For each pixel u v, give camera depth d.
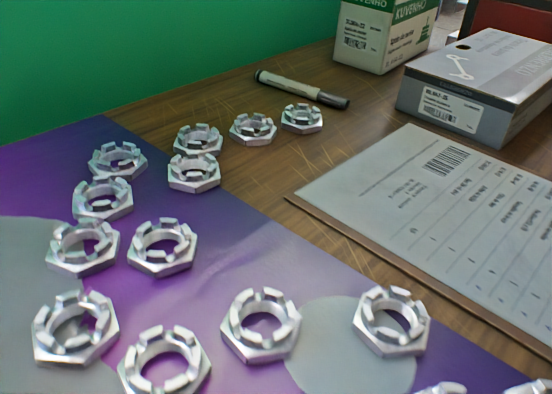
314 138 0.519
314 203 0.413
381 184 0.447
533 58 0.627
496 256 0.373
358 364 0.286
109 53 0.566
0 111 0.497
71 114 0.561
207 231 0.376
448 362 0.292
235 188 0.429
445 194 0.441
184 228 0.351
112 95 0.594
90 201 0.396
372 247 0.372
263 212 0.403
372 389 0.273
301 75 0.671
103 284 0.323
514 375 0.288
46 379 0.263
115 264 0.339
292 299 0.324
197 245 0.362
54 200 0.394
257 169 0.458
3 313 0.297
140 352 0.269
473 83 0.532
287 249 0.366
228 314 0.298
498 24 0.848
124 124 0.513
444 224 0.403
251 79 0.644
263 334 0.299
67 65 0.532
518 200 0.442
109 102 0.595
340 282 0.341
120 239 0.361
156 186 0.421
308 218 0.401
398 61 0.728
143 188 0.417
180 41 0.640
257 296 0.310
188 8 0.627
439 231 0.394
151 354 0.277
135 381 0.247
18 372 0.265
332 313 0.317
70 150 0.460
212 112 0.553
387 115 0.582
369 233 0.385
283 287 0.333
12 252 0.341
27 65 0.498
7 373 0.264
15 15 0.469
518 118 0.529
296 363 0.283
